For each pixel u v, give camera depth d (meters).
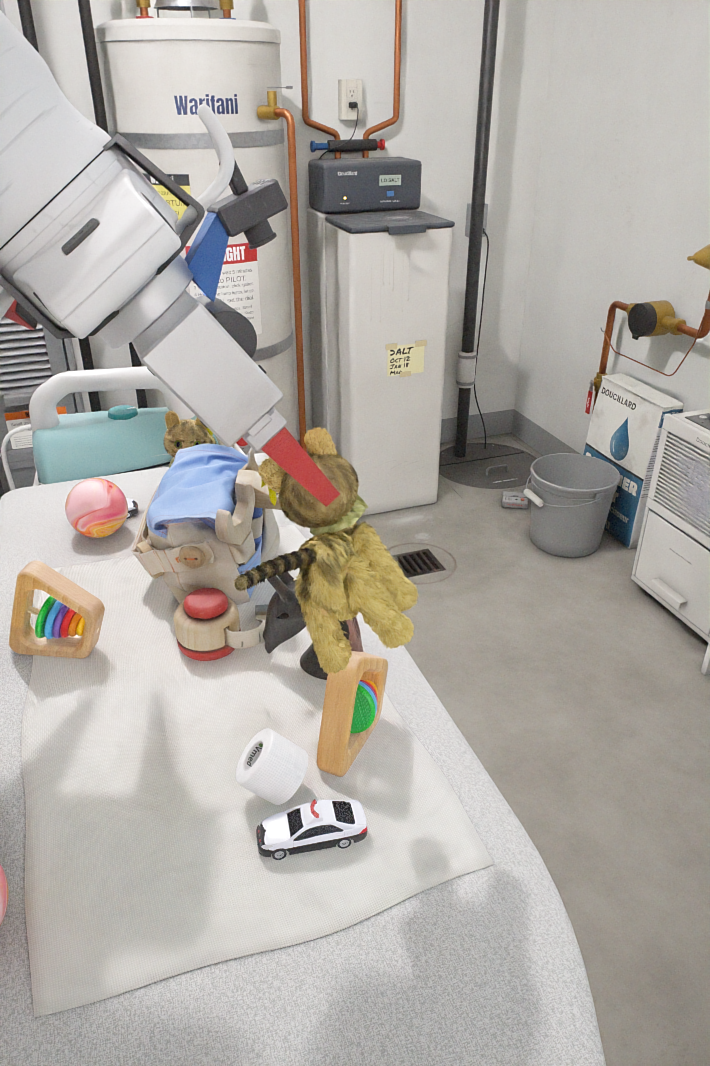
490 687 1.989
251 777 0.546
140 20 1.895
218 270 0.417
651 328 2.322
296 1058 0.425
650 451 2.407
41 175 0.349
